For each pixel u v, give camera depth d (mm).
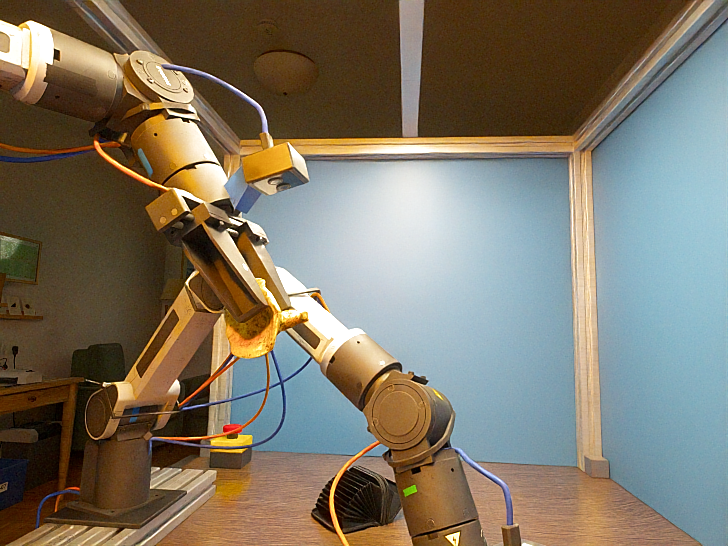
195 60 2821
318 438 1137
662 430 796
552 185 1160
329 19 2417
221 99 3299
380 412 409
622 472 940
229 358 655
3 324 3284
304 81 2780
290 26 2481
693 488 708
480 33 2499
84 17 676
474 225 1165
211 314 611
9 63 328
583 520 766
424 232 1175
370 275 1174
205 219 349
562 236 1143
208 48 2696
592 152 1116
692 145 722
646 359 852
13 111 3342
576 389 1086
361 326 1161
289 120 3606
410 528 382
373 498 739
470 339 1133
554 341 1114
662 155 807
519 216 1158
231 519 735
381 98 3228
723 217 648
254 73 2950
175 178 385
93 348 3841
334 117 3536
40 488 3182
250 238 426
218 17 2423
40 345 3622
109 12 676
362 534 693
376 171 1205
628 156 932
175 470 840
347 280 1178
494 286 1143
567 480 974
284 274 557
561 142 1136
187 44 2663
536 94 3121
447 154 1164
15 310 3341
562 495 882
